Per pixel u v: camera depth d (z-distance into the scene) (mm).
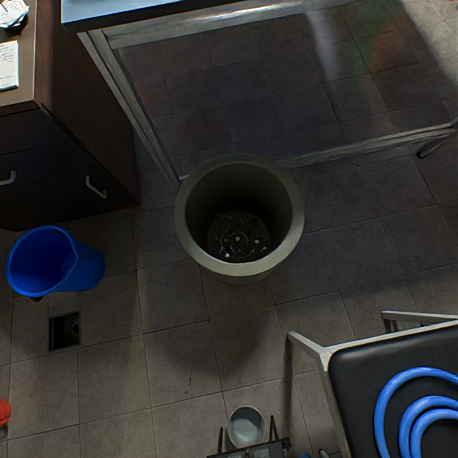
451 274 1081
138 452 941
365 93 1383
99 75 1006
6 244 1214
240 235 1143
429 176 1220
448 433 516
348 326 1038
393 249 1124
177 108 1410
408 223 1156
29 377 1035
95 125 866
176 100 1427
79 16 402
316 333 1036
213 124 1366
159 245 1178
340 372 562
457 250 1109
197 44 1550
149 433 958
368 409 535
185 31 458
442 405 519
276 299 1083
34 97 562
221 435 896
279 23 1572
